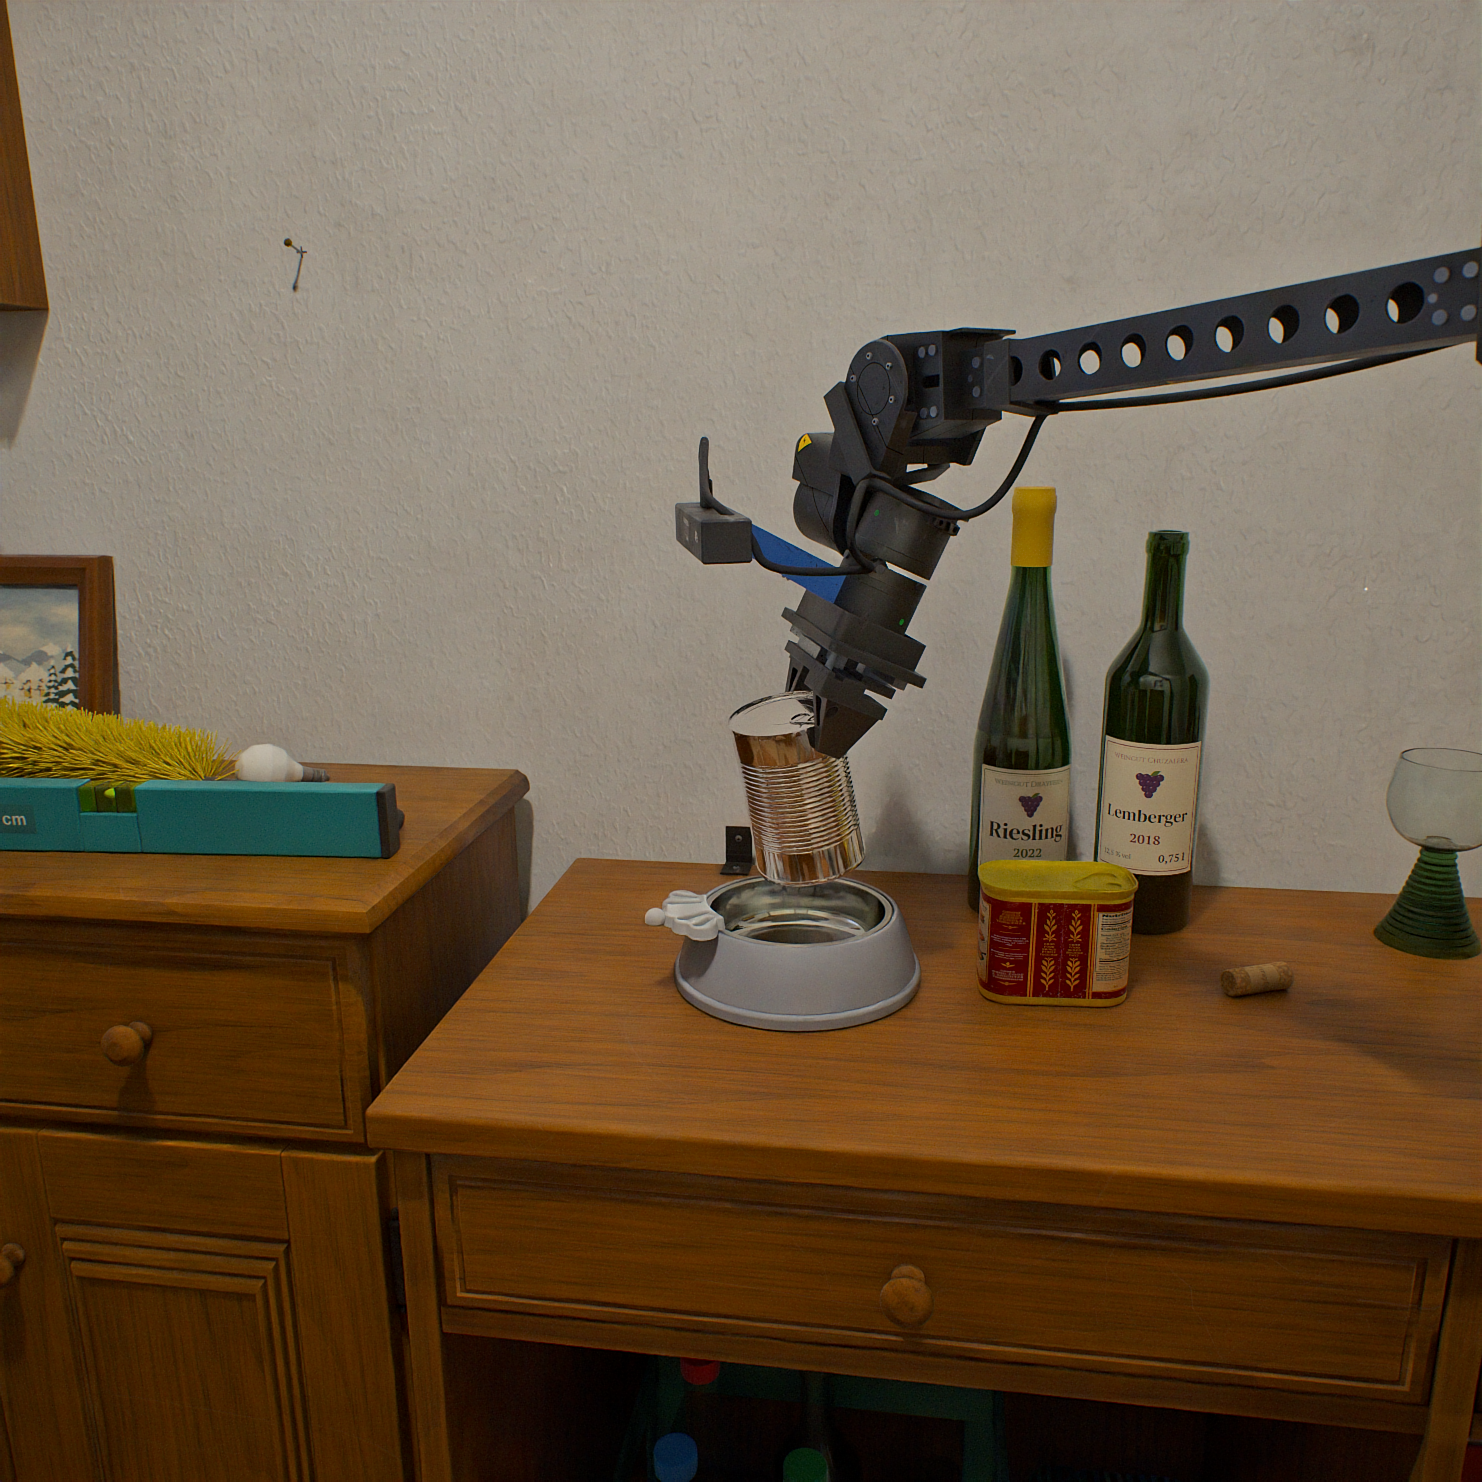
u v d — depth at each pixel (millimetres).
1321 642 994
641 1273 712
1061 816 944
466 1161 714
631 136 979
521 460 1056
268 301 1055
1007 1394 1183
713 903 878
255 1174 876
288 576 1114
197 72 1017
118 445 1108
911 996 831
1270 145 913
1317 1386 665
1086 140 931
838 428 756
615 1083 731
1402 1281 643
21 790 889
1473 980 856
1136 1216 659
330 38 995
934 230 962
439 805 1004
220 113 1022
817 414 1009
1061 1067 745
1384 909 983
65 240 1069
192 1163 882
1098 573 1007
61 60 1031
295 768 1032
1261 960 891
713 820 1110
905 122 946
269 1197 879
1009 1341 687
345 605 1113
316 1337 903
